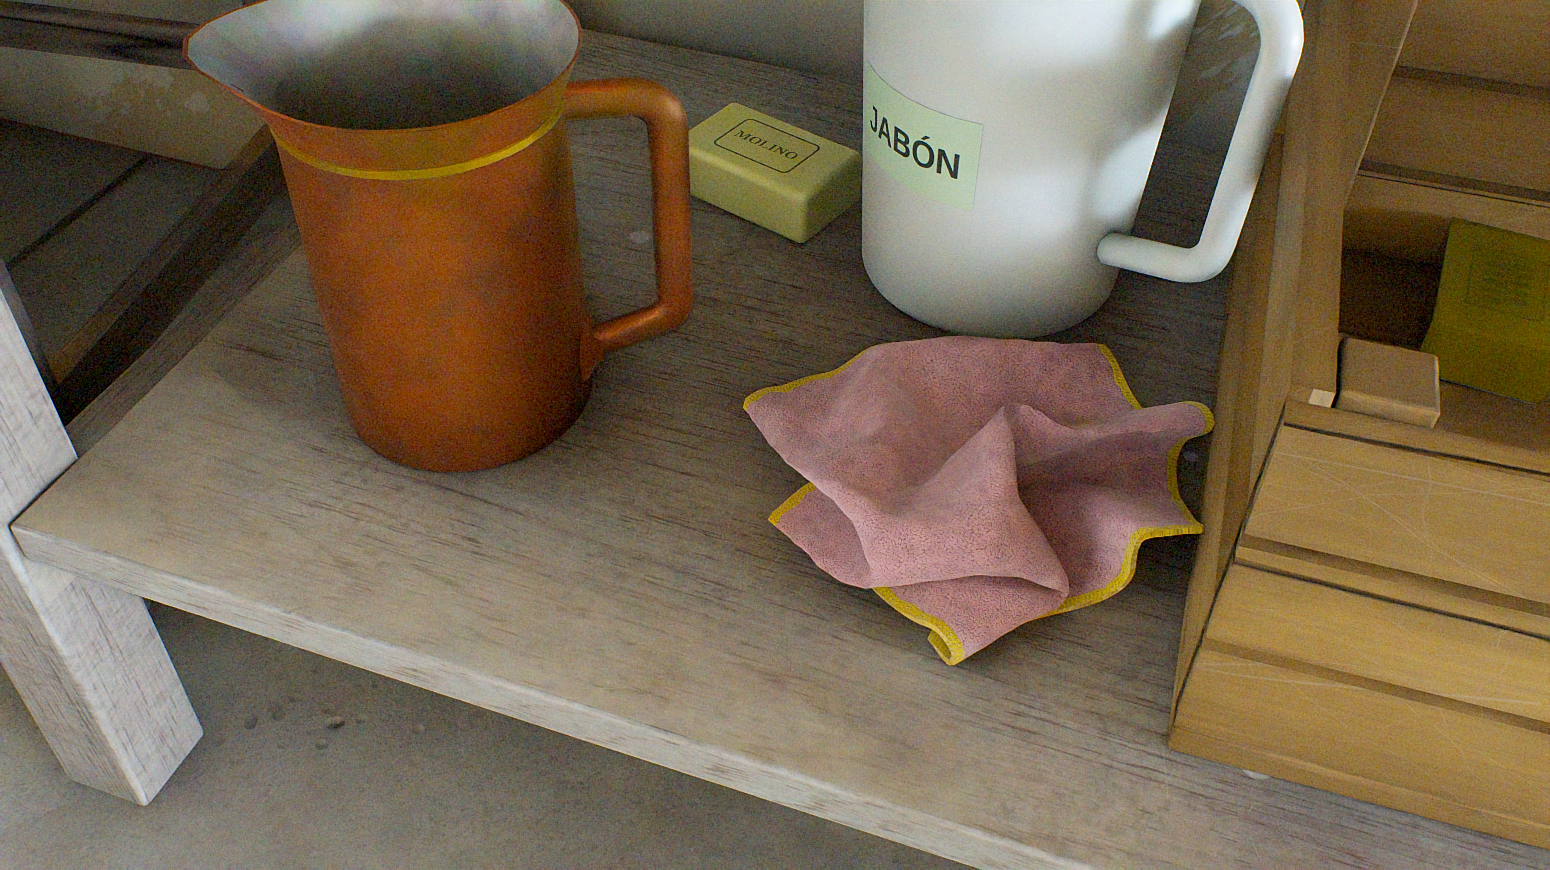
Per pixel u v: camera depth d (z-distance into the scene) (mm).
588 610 492
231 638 719
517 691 469
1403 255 627
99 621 582
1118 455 542
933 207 561
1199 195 688
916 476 517
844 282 632
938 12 502
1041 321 593
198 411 564
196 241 739
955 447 546
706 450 552
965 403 559
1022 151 528
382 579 501
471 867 627
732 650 480
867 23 548
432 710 688
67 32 858
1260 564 386
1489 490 346
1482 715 399
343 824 642
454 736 678
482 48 520
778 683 470
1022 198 544
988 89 512
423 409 516
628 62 776
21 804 647
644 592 499
